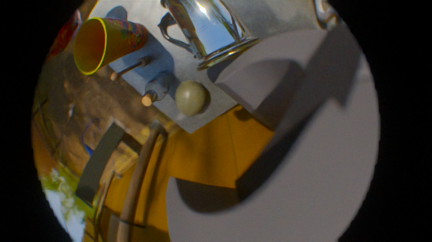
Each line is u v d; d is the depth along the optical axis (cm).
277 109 6.2
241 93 6.5
